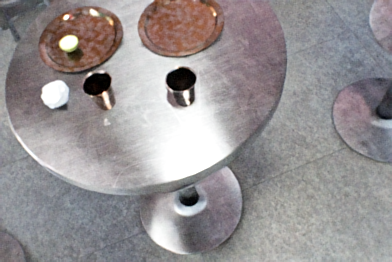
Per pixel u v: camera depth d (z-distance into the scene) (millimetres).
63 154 908
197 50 1002
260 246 1746
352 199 1804
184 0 1110
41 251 1843
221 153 866
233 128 893
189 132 900
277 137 1999
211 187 1868
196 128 903
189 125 909
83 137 925
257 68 968
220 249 1759
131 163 878
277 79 945
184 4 1102
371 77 2113
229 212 1808
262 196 1857
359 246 1701
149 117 932
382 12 1504
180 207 1820
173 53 1005
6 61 2461
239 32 1031
